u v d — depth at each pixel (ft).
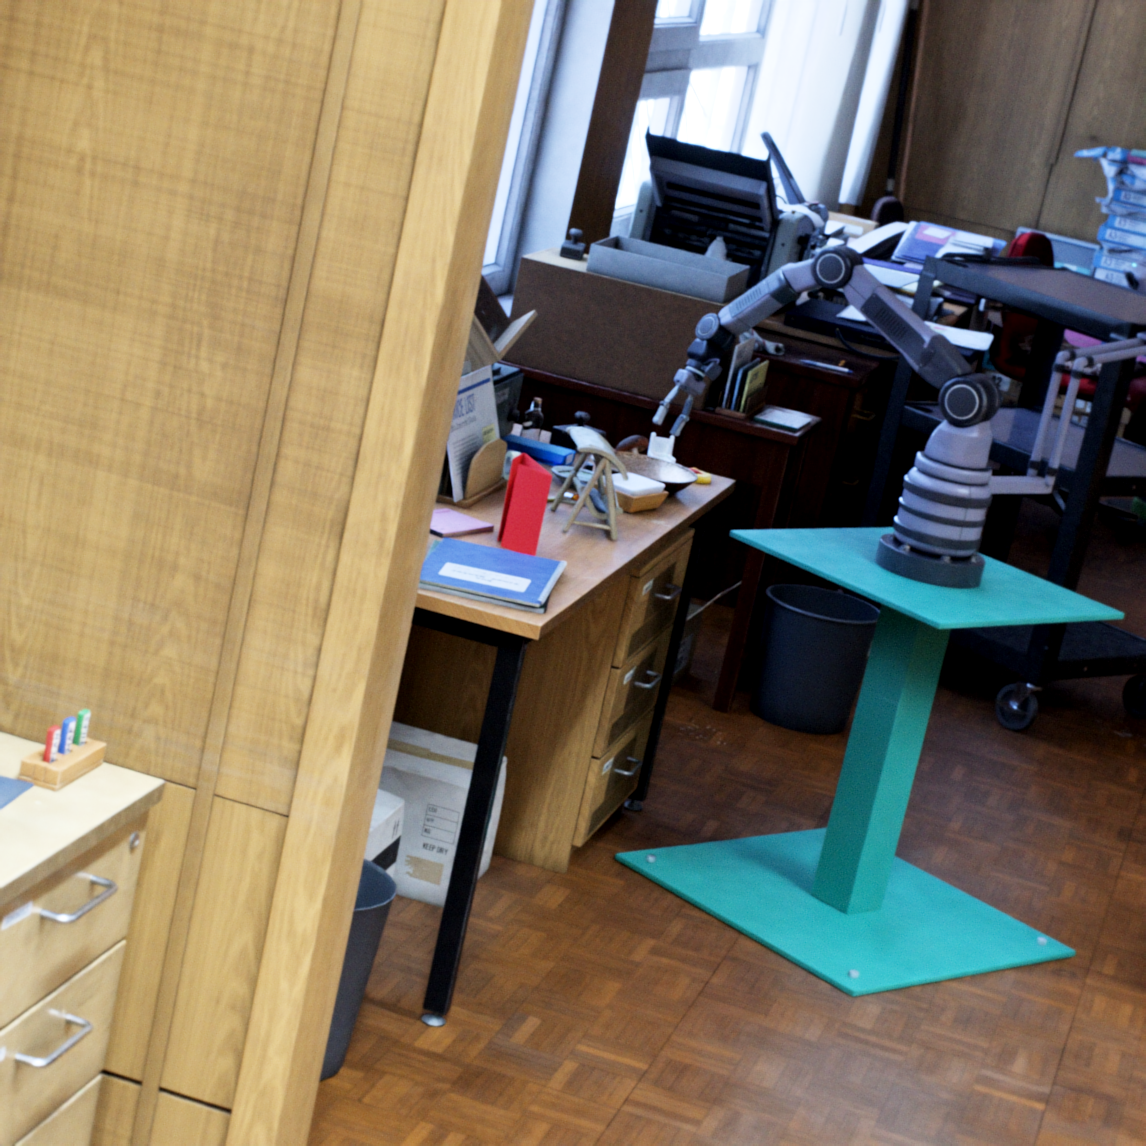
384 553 11.113
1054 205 37.732
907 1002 17.257
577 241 24.981
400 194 10.860
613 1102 15.070
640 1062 15.630
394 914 16.964
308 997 11.647
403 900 17.206
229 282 11.116
